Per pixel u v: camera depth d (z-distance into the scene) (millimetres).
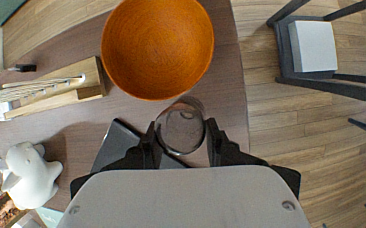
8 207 213
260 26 968
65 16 1130
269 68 1023
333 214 1195
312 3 850
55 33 1177
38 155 222
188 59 193
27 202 201
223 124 221
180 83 186
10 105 273
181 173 76
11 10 1040
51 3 1116
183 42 195
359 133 987
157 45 202
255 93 1076
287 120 1080
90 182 72
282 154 1140
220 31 194
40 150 270
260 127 1121
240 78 204
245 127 217
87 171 276
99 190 66
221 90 211
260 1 925
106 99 237
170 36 197
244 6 952
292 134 1096
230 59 201
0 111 278
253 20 966
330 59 721
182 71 195
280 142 1123
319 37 706
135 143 234
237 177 69
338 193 1136
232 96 211
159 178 73
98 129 250
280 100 1058
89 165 271
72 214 53
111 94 234
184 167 232
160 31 197
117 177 75
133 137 233
